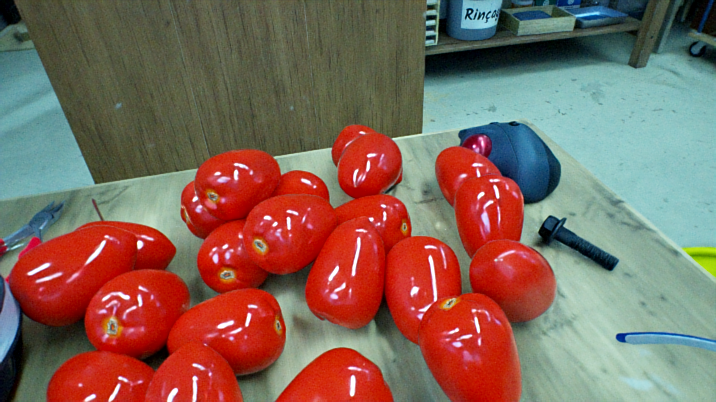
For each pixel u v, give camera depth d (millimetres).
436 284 284
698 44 2480
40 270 268
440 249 299
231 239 313
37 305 267
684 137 1852
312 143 679
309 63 614
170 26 550
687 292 329
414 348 299
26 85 2487
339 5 583
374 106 670
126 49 552
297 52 602
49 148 1936
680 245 1364
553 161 414
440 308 256
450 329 237
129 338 260
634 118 1990
